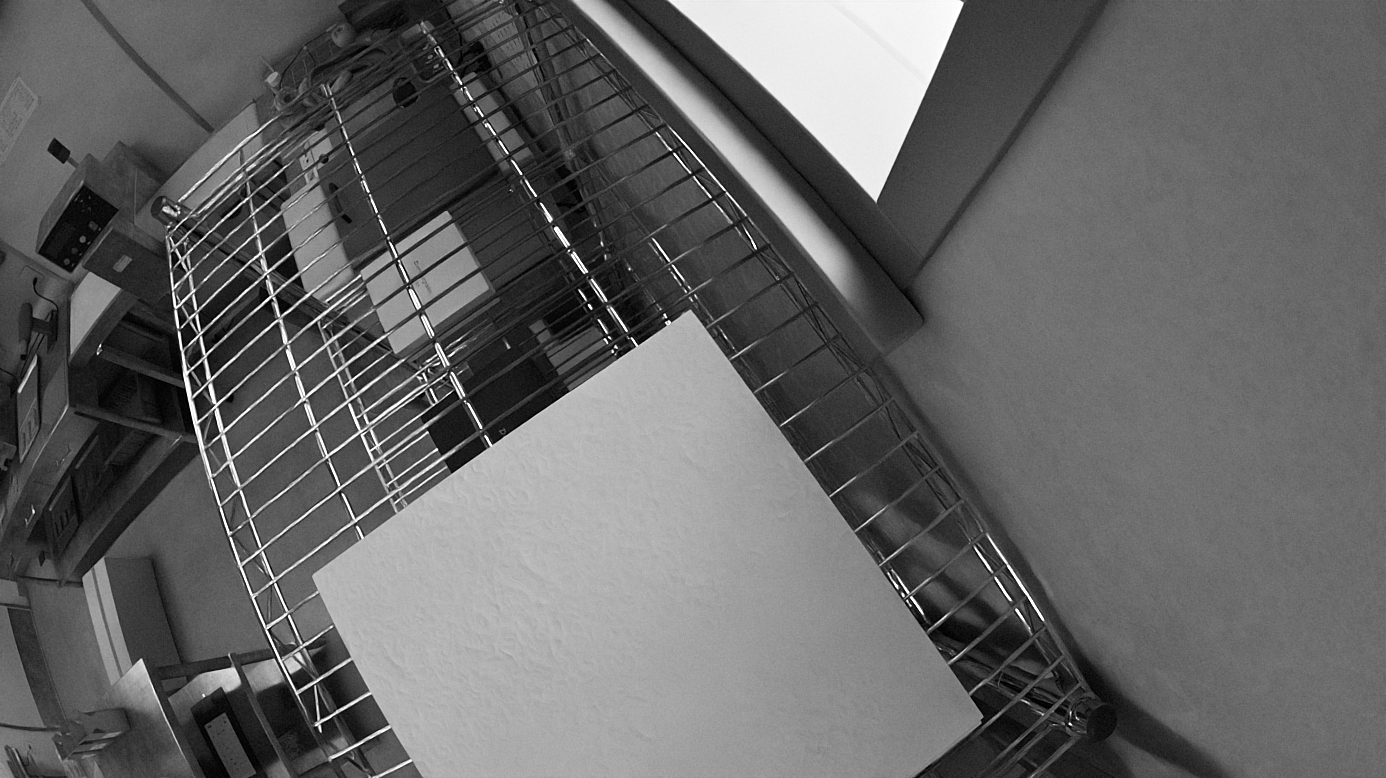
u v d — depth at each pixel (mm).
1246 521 129
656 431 313
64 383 1110
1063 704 273
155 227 1216
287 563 1743
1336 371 79
